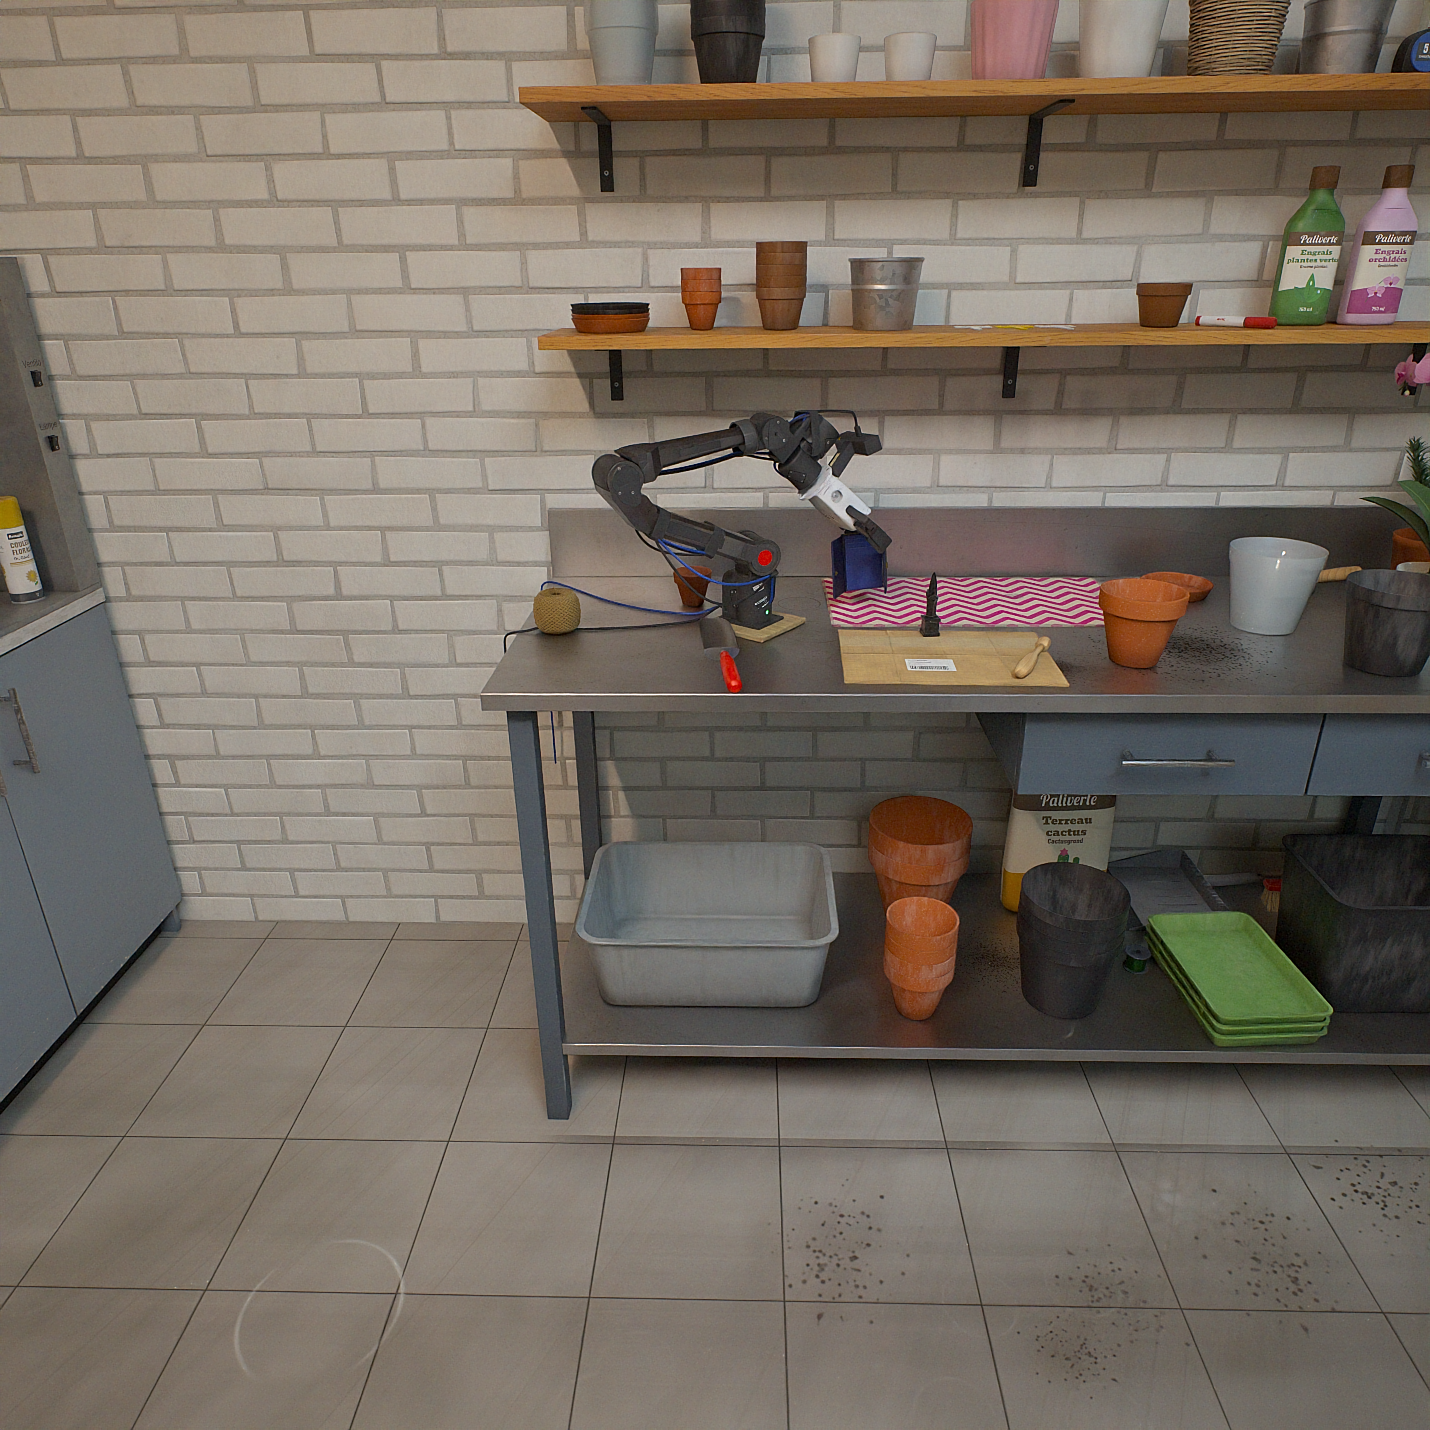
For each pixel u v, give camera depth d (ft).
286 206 6.123
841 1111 6.336
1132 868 7.723
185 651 7.292
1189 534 6.679
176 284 6.305
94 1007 7.287
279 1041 6.960
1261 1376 4.813
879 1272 5.325
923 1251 5.435
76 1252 5.480
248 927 8.162
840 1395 4.749
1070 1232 5.533
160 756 7.649
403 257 6.218
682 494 6.748
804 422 5.553
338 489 6.794
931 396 6.455
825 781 7.573
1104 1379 4.806
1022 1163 5.959
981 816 7.656
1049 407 6.458
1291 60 5.676
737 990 6.264
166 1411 4.713
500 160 5.989
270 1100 6.466
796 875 7.093
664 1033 6.136
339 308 6.338
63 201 6.143
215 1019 7.167
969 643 5.594
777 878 7.104
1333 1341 4.965
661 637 5.777
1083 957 5.919
